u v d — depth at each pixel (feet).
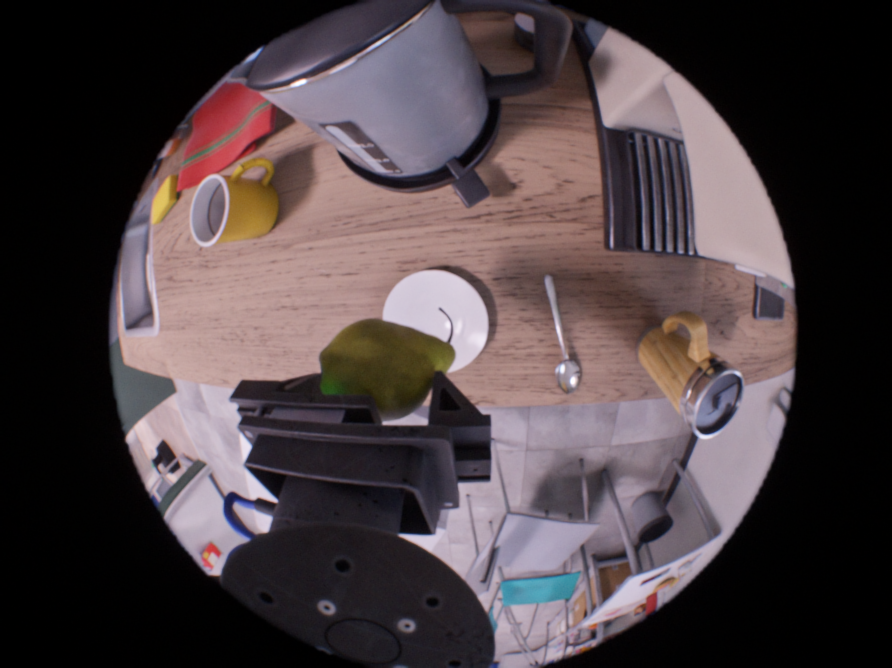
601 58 0.525
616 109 0.594
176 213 1.109
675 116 0.474
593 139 0.832
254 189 0.880
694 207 0.390
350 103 0.393
